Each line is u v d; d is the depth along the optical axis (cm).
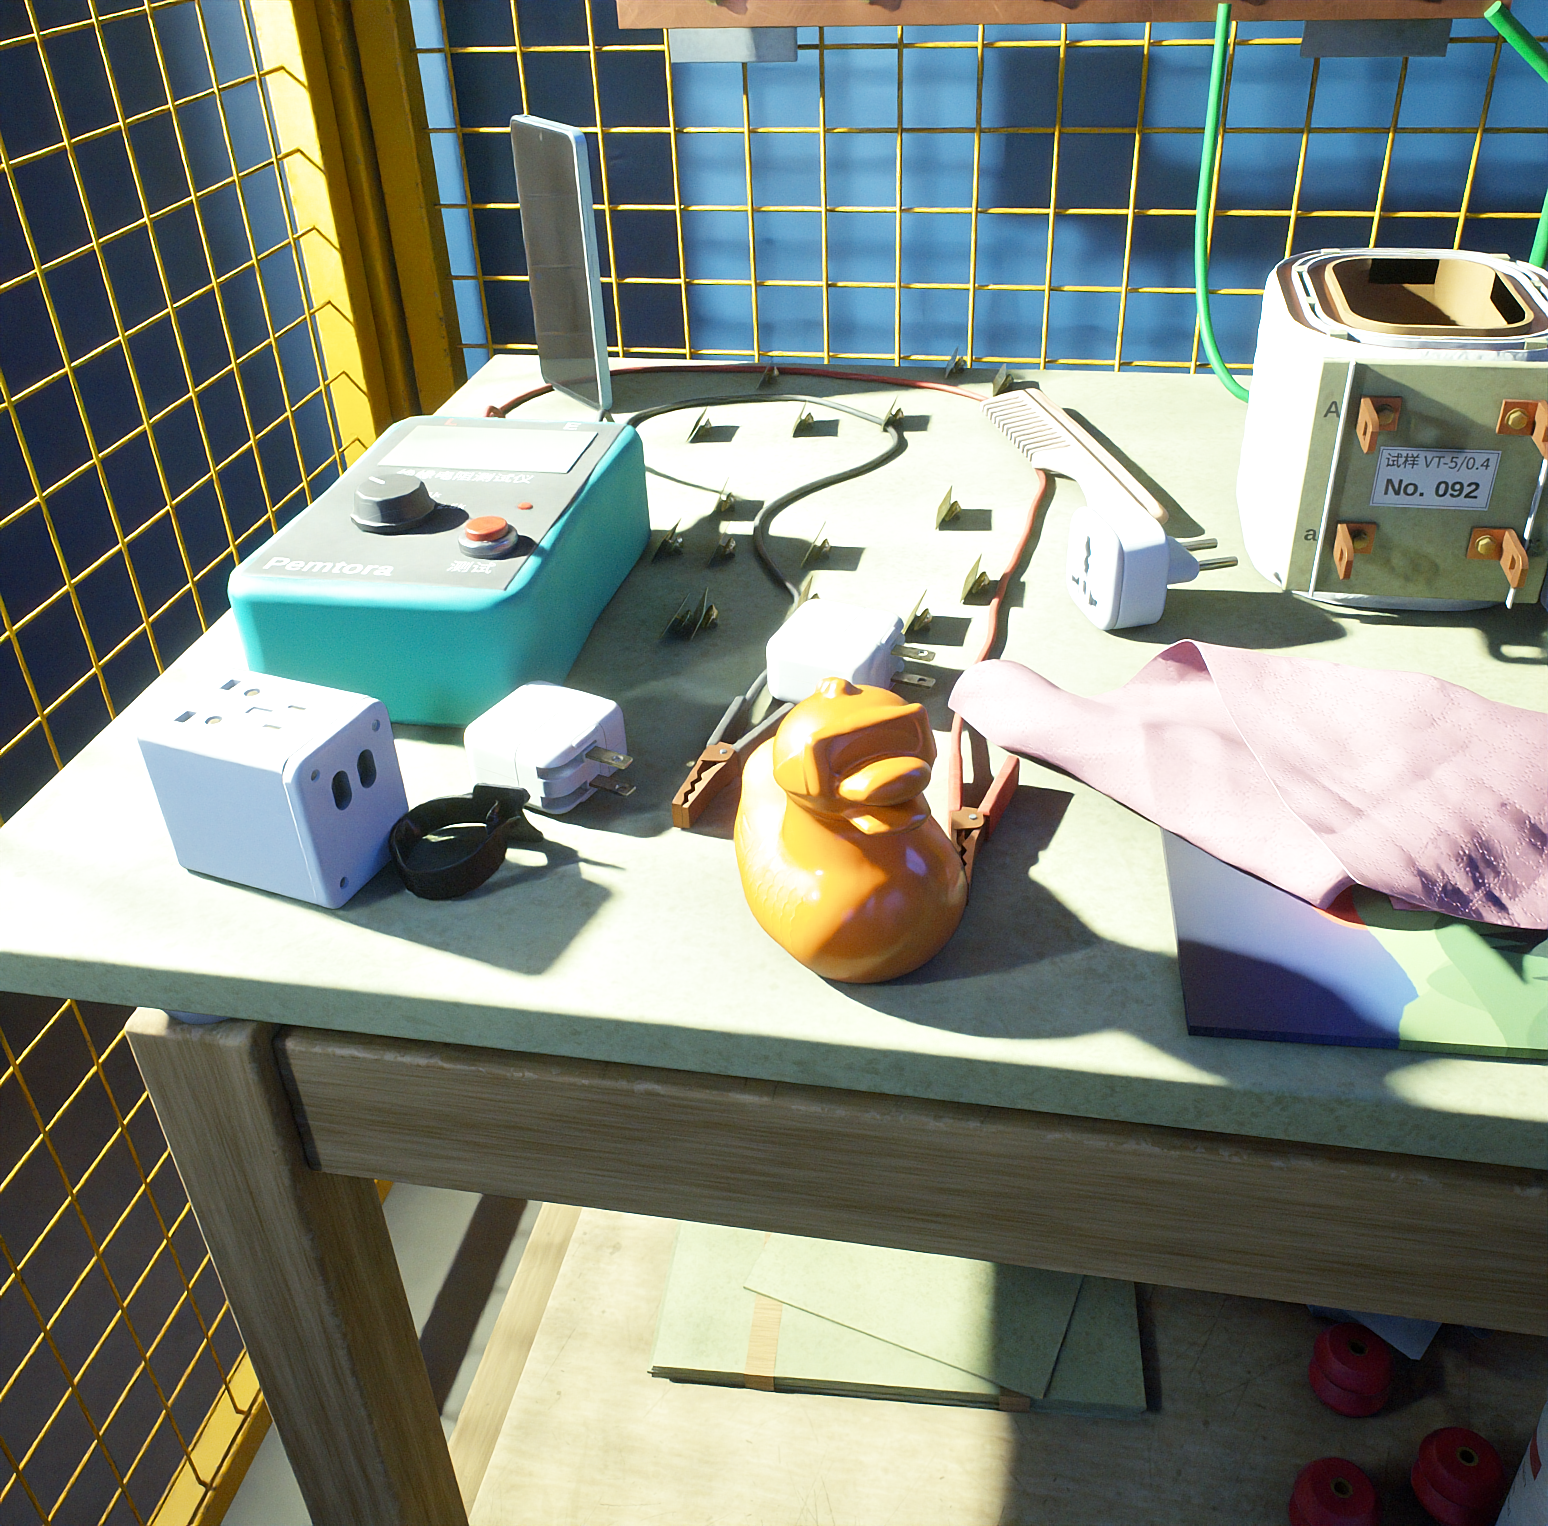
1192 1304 95.3
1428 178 98.1
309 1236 61.7
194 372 123.5
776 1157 54.9
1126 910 48.6
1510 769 50.7
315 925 49.4
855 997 45.6
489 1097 56.1
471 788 55.9
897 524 74.2
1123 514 63.1
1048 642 63.6
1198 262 85.9
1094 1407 88.8
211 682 51.4
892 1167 54.0
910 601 67.2
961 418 86.0
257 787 47.8
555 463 66.0
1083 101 99.5
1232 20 82.1
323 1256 62.8
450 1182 59.4
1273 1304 95.1
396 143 99.7
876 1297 94.5
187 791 49.5
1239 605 65.8
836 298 110.0
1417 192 98.7
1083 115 100.0
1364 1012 43.6
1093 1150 51.6
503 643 56.5
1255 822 48.8
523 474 65.3
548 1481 86.9
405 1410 72.7
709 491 78.5
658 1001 45.7
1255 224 101.7
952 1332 92.2
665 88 104.1
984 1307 93.6
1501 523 60.8
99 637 141.1
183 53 109.2
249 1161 59.5
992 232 105.3
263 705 49.8
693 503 77.2
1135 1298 95.8
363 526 60.6
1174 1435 87.9
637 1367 92.9
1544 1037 42.5
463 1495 88.2
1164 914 48.3
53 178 116.5
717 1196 56.8
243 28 107.4
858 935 44.0
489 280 105.5
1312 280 67.4
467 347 108.6
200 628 138.2
